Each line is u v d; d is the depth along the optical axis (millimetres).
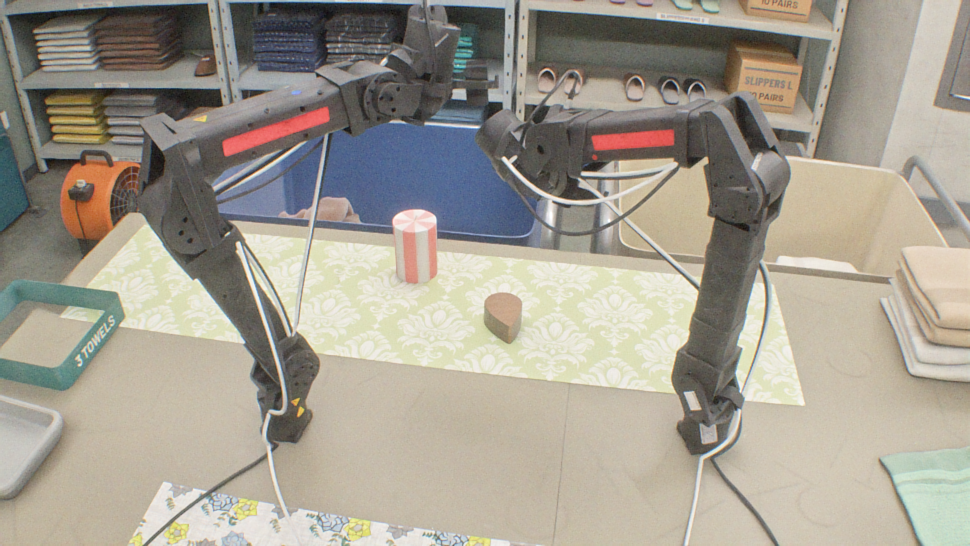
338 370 1039
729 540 807
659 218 1863
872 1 2534
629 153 795
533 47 3120
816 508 840
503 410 980
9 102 3125
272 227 1353
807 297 1194
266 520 823
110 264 1247
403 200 1946
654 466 901
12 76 3114
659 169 754
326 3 3170
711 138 698
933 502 831
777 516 833
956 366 1008
